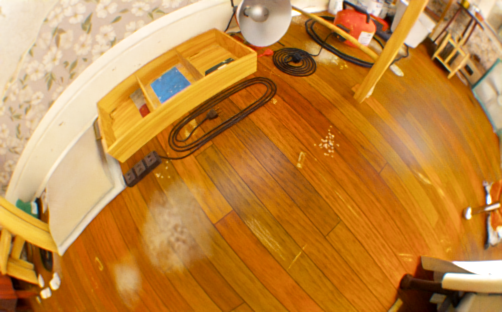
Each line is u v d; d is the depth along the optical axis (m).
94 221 0.364
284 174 0.417
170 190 0.401
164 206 0.388
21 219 0.182
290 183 0.411
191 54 0.547
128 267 0.333
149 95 0.491
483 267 0.118
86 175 0.353
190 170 0.418
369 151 0.441
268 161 0.427
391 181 0.413
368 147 0.444
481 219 0.351
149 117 0.386
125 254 0.344
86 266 0.316
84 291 0.285
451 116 0.521
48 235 0.289
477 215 0.360
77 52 0.260
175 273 0.339
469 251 0.314
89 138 0.403
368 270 0.341
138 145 0.425
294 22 0.651
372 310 0.302
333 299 0.322
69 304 0.248
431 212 0.381
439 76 0.628
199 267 0.347
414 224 0.372
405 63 0.610
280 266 0.351
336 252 0.359
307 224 0.381
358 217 0.384
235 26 0.586
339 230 0.375
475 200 0.383
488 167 0.439
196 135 0.448
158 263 0.344
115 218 0.372
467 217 0.331
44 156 0.337
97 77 0.369
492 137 0.529
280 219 0.384
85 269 0.312
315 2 0.669
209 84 0.445
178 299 0.318
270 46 0.574
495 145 0.507
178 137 0.446
